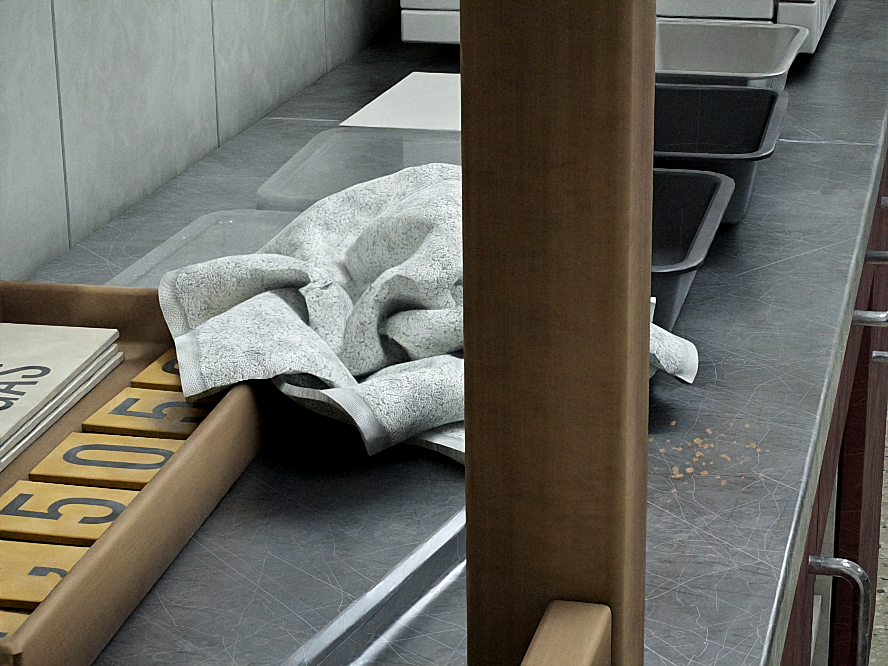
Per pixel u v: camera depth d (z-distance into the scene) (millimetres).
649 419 911
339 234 1023
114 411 894
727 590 749
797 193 1268
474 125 414
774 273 1113
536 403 430
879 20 1813
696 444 882
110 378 947
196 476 797
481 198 418
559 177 413
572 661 415
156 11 1305
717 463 862
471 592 448
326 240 1019
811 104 1501
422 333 889
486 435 435
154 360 970
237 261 938
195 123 1384
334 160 1362
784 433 893
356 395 842
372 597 713
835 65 1632
